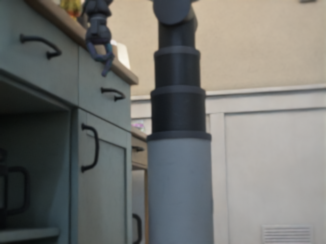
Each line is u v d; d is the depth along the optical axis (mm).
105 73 1115
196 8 2839
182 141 1187
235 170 2675
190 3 1232
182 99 1211
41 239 1353
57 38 1280
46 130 1391
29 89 1171
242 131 2694
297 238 2561
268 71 2713
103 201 1575
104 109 1598
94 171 1512
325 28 2684
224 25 2794
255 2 2777
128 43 2891
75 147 1379
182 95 1212
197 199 1177
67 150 1372
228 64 2761
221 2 2815
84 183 1406
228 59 2765
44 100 1255
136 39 2885
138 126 2548
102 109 1580
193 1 1334
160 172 1191
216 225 2646
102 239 1550
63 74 1305
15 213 1291
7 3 1048
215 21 2807
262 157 2656
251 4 2780
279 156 2640
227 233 2629
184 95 1213
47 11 1189
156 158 1203
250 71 2732
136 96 2805
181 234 1157
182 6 1234
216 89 2756
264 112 2685
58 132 1384
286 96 2661
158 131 1220
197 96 1228
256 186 2643
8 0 1052
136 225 2740
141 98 2797
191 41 1266
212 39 2797
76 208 1356
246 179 2657
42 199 1367
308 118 2636
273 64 2713
